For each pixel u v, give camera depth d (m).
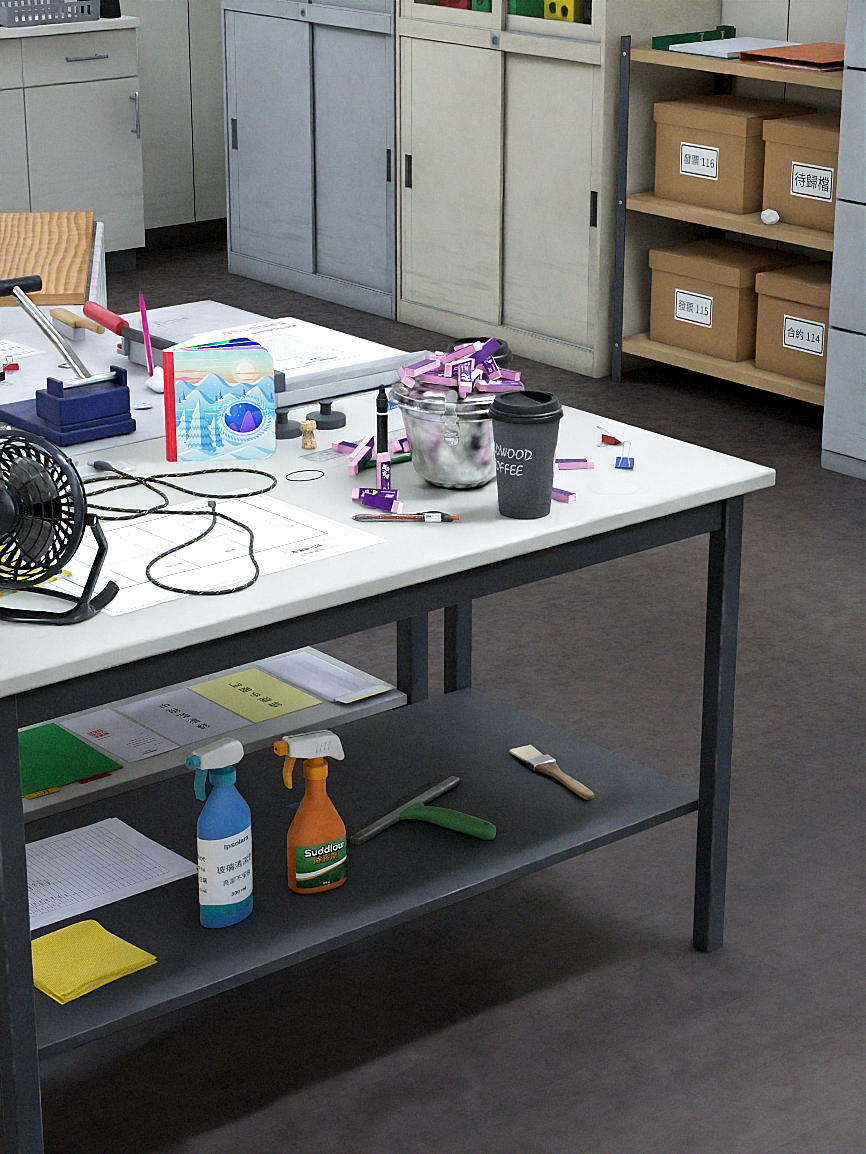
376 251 7.437
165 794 3.530
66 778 3.702
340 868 3.237
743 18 6.626
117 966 3.023
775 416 6.367
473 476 3.218
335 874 3.233
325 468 3.338
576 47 6.516
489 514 3.142
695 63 6.219
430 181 7.130
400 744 3.705
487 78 6.834
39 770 3.730
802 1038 3.338
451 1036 3.342
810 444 6.117
